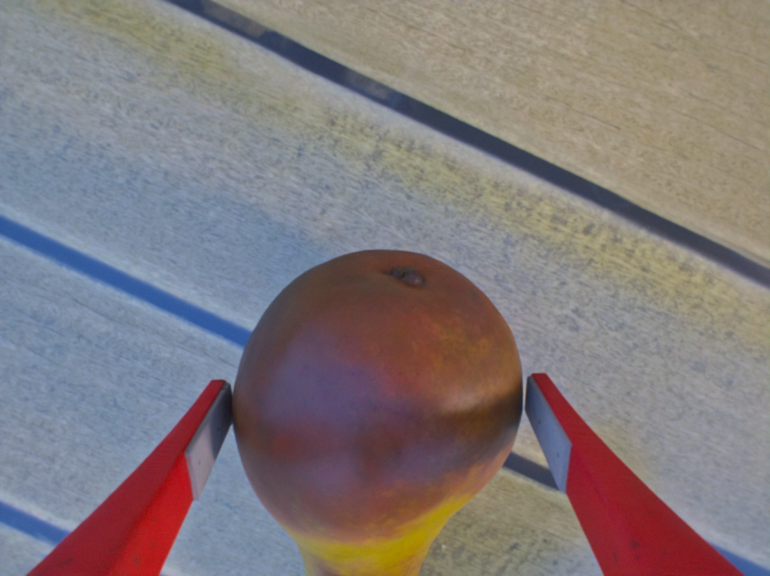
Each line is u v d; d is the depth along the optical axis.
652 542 0.073
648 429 0.164
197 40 0.159
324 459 0.096
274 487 0.104
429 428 0.096
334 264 0.116
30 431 0.166
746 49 0.157
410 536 0.113
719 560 0.070
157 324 0.164
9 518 0.168
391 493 0.098
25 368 0.165
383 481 0.096
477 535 0.167
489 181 0.160
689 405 0.164
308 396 0.096
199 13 0.158
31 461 0.167
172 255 0.163
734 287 0.161
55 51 0.159
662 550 0.072
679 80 0.158
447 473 0.100
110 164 0.161
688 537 0.074
